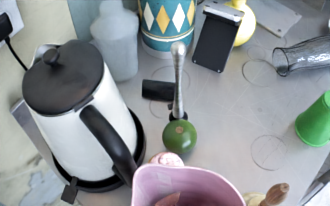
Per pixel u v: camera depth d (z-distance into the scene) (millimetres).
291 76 628
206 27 584
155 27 545
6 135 505
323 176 1088
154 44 589
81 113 304
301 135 539
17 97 489
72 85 300
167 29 548
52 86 296
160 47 592
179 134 457
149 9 510
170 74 600
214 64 602
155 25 541
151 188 335
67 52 325
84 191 449
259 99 585
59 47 335
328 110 463
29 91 292
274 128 551
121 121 394
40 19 437
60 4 458
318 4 770
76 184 418
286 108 579
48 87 294
